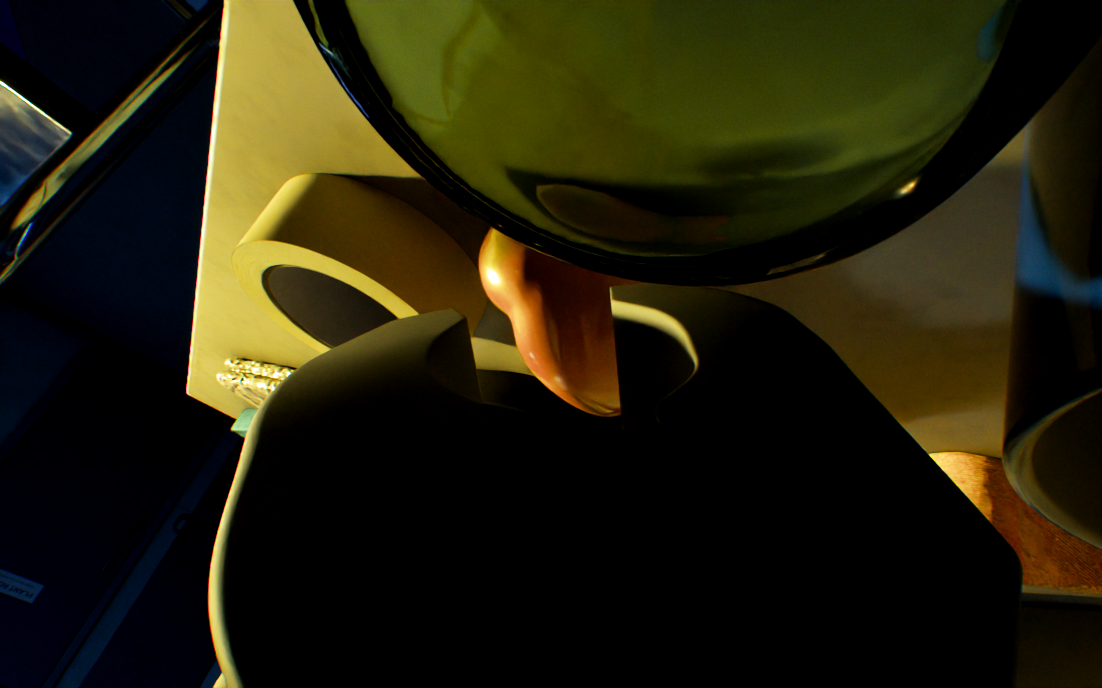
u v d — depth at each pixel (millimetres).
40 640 3855
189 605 3093
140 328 3901
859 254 204
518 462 65
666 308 104
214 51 1163
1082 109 105
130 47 1665
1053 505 109
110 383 4351
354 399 83
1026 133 128
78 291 3710
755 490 58
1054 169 106
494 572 51
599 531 54
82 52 1757
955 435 268
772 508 56
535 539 54
